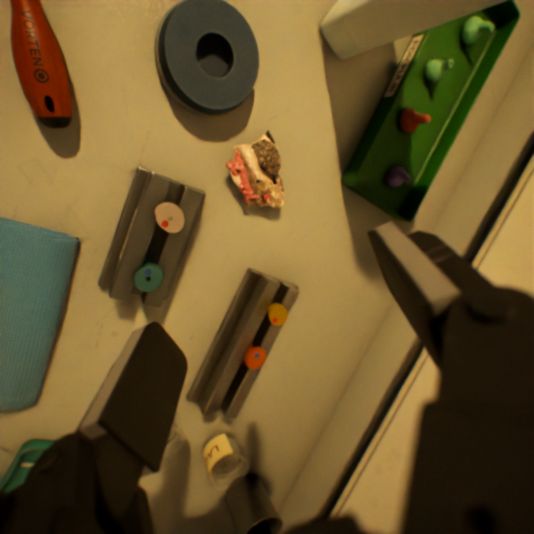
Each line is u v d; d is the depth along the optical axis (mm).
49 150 220
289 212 315
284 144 291
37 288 230
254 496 377
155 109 239
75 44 208
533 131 352
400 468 314
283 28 260
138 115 235
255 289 311
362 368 427
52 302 239
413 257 69
